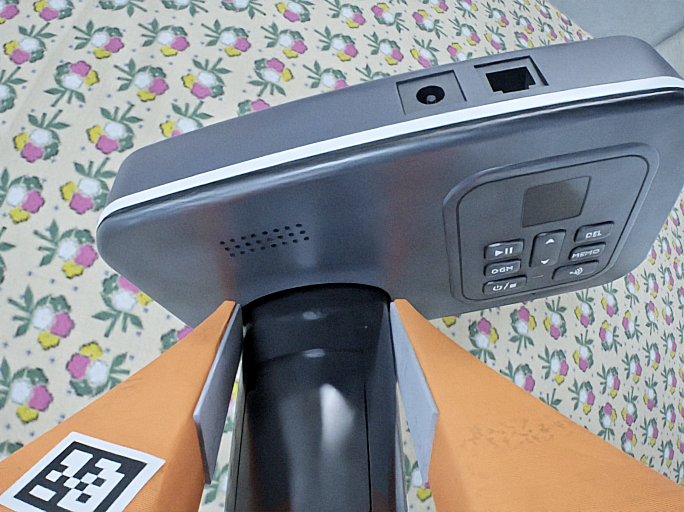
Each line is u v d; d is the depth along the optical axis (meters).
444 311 0.154
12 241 0.169
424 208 0.104
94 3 0.209
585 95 0.084
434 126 0.089
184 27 0.227
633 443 0.291
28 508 0.055
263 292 0.129
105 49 0.206
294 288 0.135
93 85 0.199
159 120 0.209
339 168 0.092
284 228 0.107
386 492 0.095
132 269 0.117
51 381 0.164
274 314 0.131
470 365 0.100
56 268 0.175
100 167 0.192
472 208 0.104
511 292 0.144
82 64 0.199
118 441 0.073
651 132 0.085
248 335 0.134
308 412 0.107
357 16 0.280
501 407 0.085
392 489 0.096
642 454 0.293
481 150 0.089
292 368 0.118
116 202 0.104
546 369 0.269
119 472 0.065
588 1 1.370
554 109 0.084
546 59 0.093
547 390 0.266
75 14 0.203
